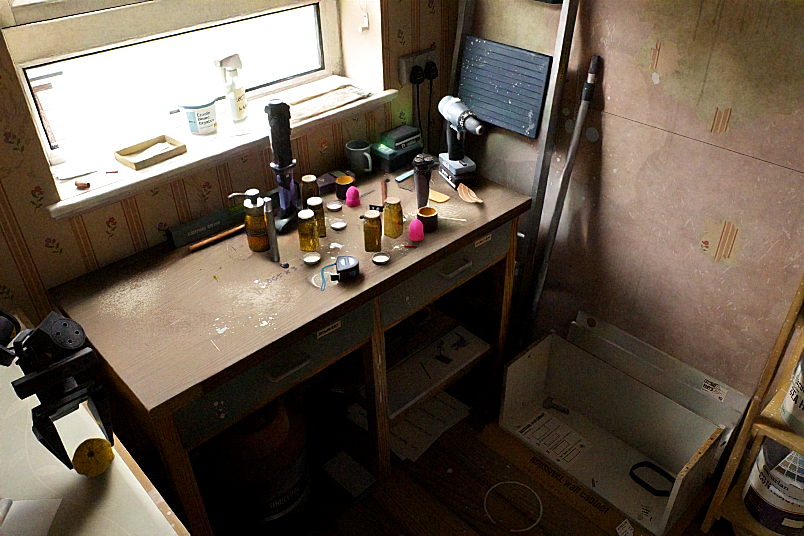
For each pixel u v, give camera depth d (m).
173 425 1.350
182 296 1.545
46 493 1.100
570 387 2.239
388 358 2.177
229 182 1.820
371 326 1.674
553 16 1.911
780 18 1.485
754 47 1.549
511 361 2.085
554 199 2.190
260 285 1.576
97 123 1.688
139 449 1.985
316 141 1.975
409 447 2.165
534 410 2.273
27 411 1.253
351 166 2.024
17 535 1.033
